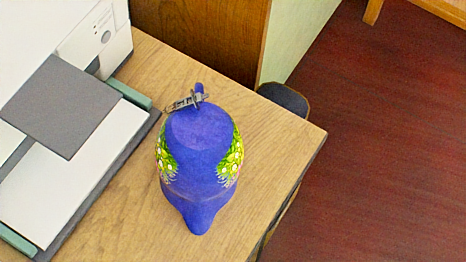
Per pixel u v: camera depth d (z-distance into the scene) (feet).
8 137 2.328
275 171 2.735
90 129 2.161
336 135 5.624
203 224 2.580
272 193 2.688
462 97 5.890
